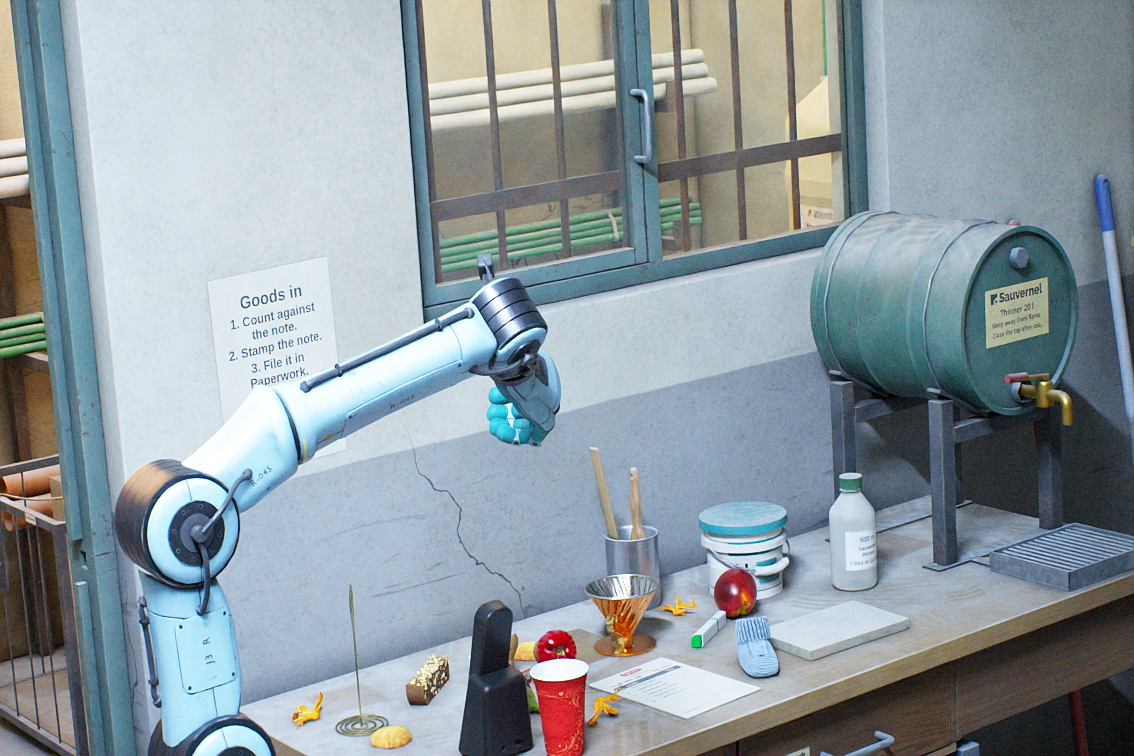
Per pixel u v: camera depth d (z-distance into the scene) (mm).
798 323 3863
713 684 3190
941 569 3628
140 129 3079
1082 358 4323
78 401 3131
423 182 3429
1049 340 3672
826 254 3805
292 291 3252
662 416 3703
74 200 3092
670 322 3690
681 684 3200
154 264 3116
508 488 3530
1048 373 3680
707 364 3749
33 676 5655
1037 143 4175
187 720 2331
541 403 2639
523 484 3547
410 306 3379
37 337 6258
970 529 3846
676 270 3749
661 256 3726
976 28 4042
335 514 3342
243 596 3263
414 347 2424
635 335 3648
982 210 4107
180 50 3102
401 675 3335
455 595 3492
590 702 3164
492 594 3535
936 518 3639
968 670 3386
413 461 3415
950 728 3380
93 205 3065
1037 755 4380
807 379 3891
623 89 3649
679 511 3750
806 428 3903
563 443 3585
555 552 3601
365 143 3298
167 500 2267
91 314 3130
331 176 3270
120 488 3146
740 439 3813
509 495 3532
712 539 3566
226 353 3199
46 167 3088
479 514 3502
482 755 2961
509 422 2738
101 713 3246
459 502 3476
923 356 3619
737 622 3266
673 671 3256
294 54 3210
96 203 3056
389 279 3351
